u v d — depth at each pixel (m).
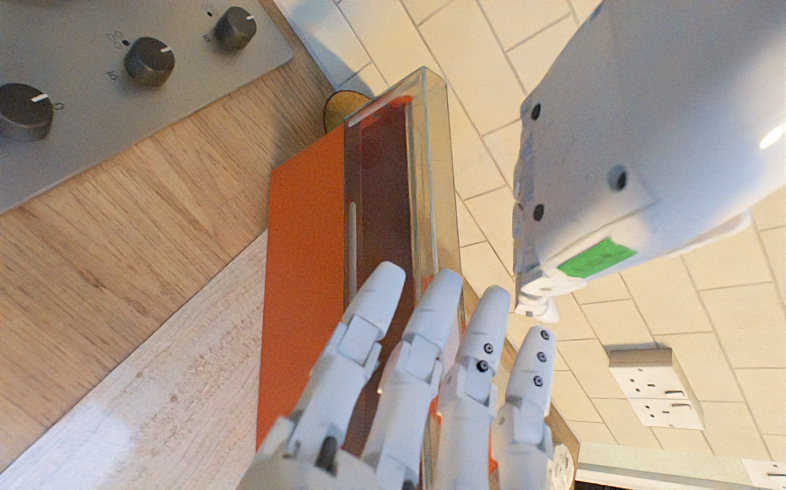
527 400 0.132
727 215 0.089
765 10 0.069
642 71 0.094
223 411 0.375
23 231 0.307
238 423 0.382
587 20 0.122
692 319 0.554
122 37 0.382
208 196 0.412
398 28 0.486
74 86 0.346
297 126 0.512
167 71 0.374
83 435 0.304
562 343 0.693
